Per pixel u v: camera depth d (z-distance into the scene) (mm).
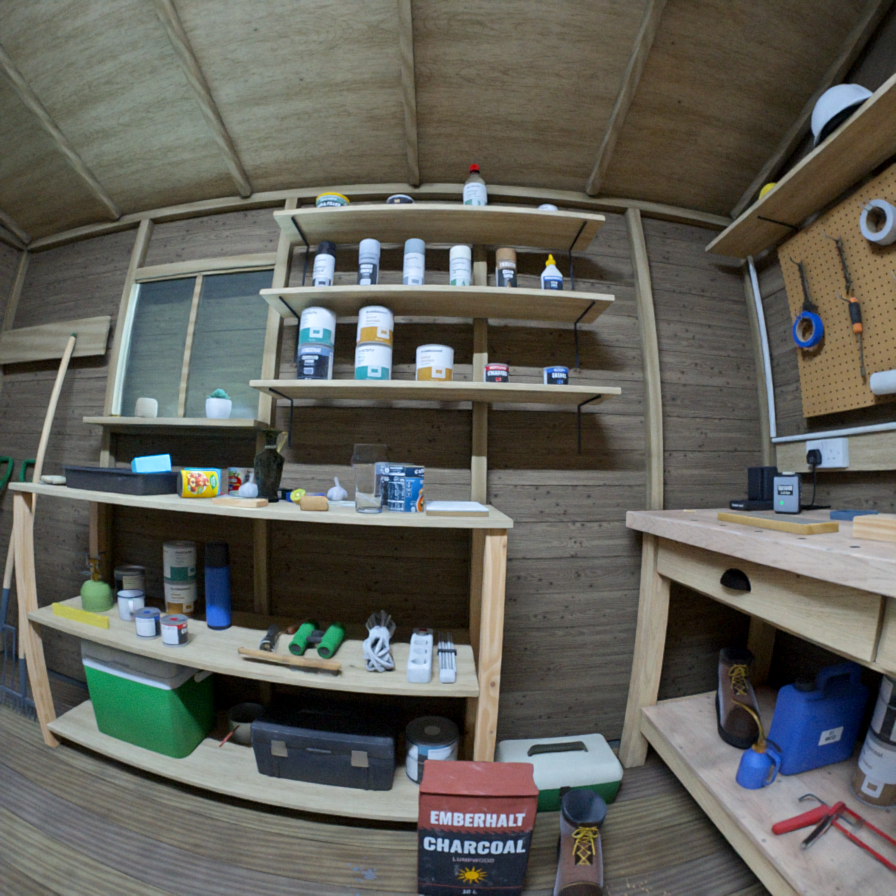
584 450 1304
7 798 524
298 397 1266
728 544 708
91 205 1306
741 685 885
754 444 1294
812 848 363
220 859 624
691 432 1303
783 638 1093
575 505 1288
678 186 1264
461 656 1006
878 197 650
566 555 1273
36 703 823
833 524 579
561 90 983
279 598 1273
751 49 700
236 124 1087
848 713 572
